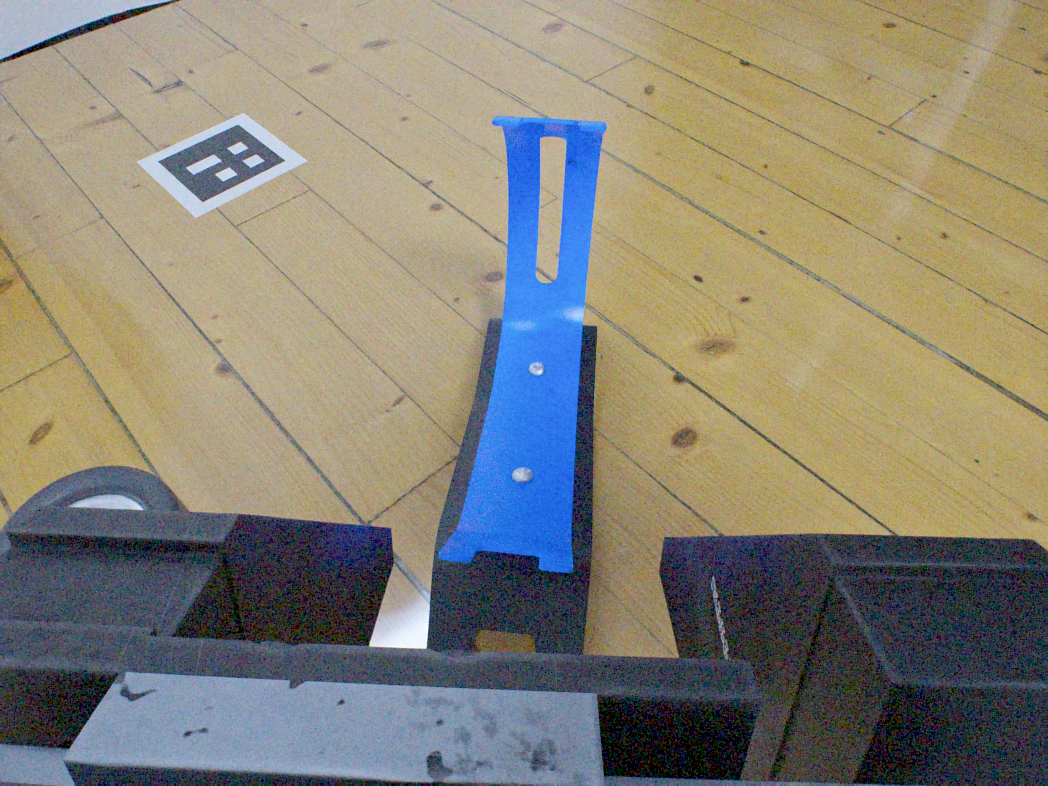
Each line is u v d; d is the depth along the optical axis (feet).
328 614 0.374
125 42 1.612
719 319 1.067
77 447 0.929
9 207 1.241
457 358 1.021
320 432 0.943
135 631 0.196
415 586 0.811
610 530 0.854
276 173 1.295
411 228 1.198
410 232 1.192
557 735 0.168
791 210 1.226
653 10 1.694
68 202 1.248
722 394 0.980
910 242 1.174
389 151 1.336
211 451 0.925
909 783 0.219
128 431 0.944
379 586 0.503
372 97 1.454
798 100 1.445
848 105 1.434
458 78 1.499
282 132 1.378
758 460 0.914
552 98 1.449
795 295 1.098
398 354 1.026
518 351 0.949
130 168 1.309
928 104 1.438
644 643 0.771
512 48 1.579
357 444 0.931
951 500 0.876
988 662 0.204
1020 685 0.197
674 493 0.885
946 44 1.597
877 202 1.240
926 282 1.116
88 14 1.665
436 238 1.182
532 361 0.938
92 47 1.599
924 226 1.200
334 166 1.308
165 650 0.190
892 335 1.046
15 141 1.368
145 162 1.319
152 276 1.129
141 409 0.967
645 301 1.090
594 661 0.189
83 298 1.099
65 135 1.379
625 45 1.587
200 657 0.188
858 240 1.177
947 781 0.218
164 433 0.942
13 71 1.537
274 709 0.174
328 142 1.356
